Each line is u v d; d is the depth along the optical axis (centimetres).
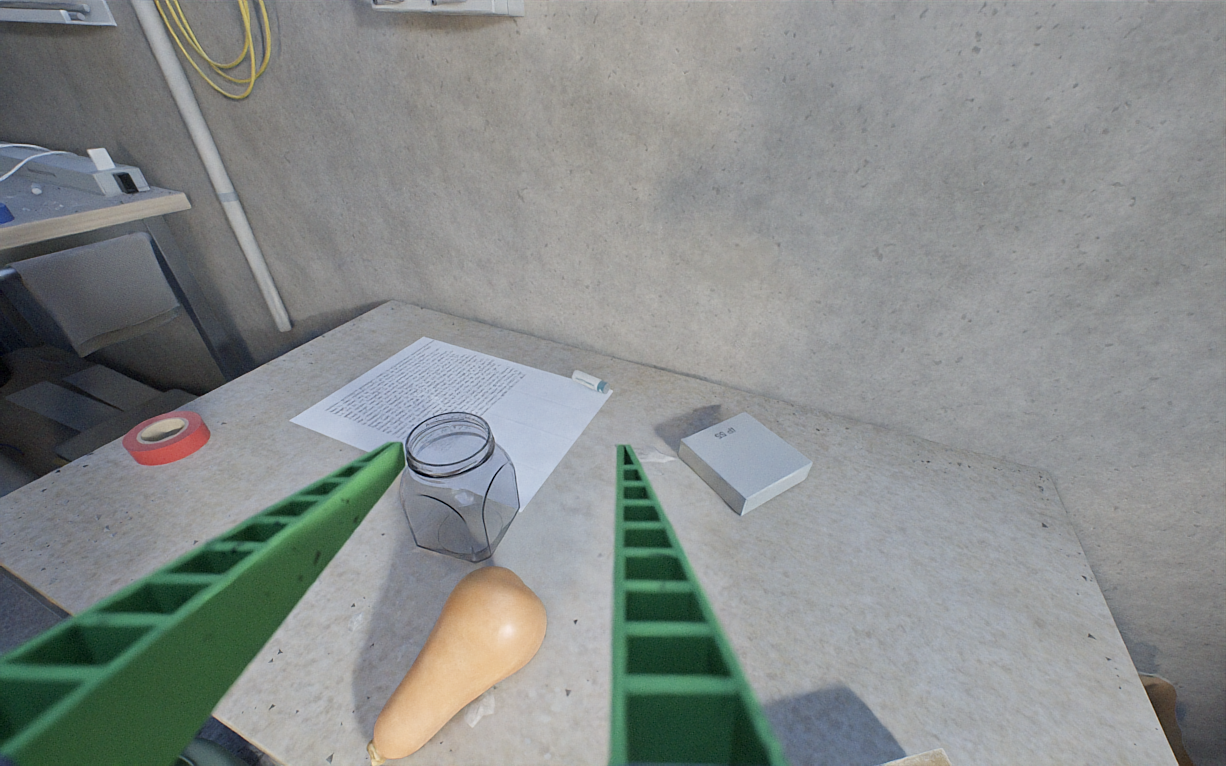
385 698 30.1
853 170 43.4
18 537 38.5
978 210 41.4
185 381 133.1
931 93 38.5
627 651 7.1
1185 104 33.5
